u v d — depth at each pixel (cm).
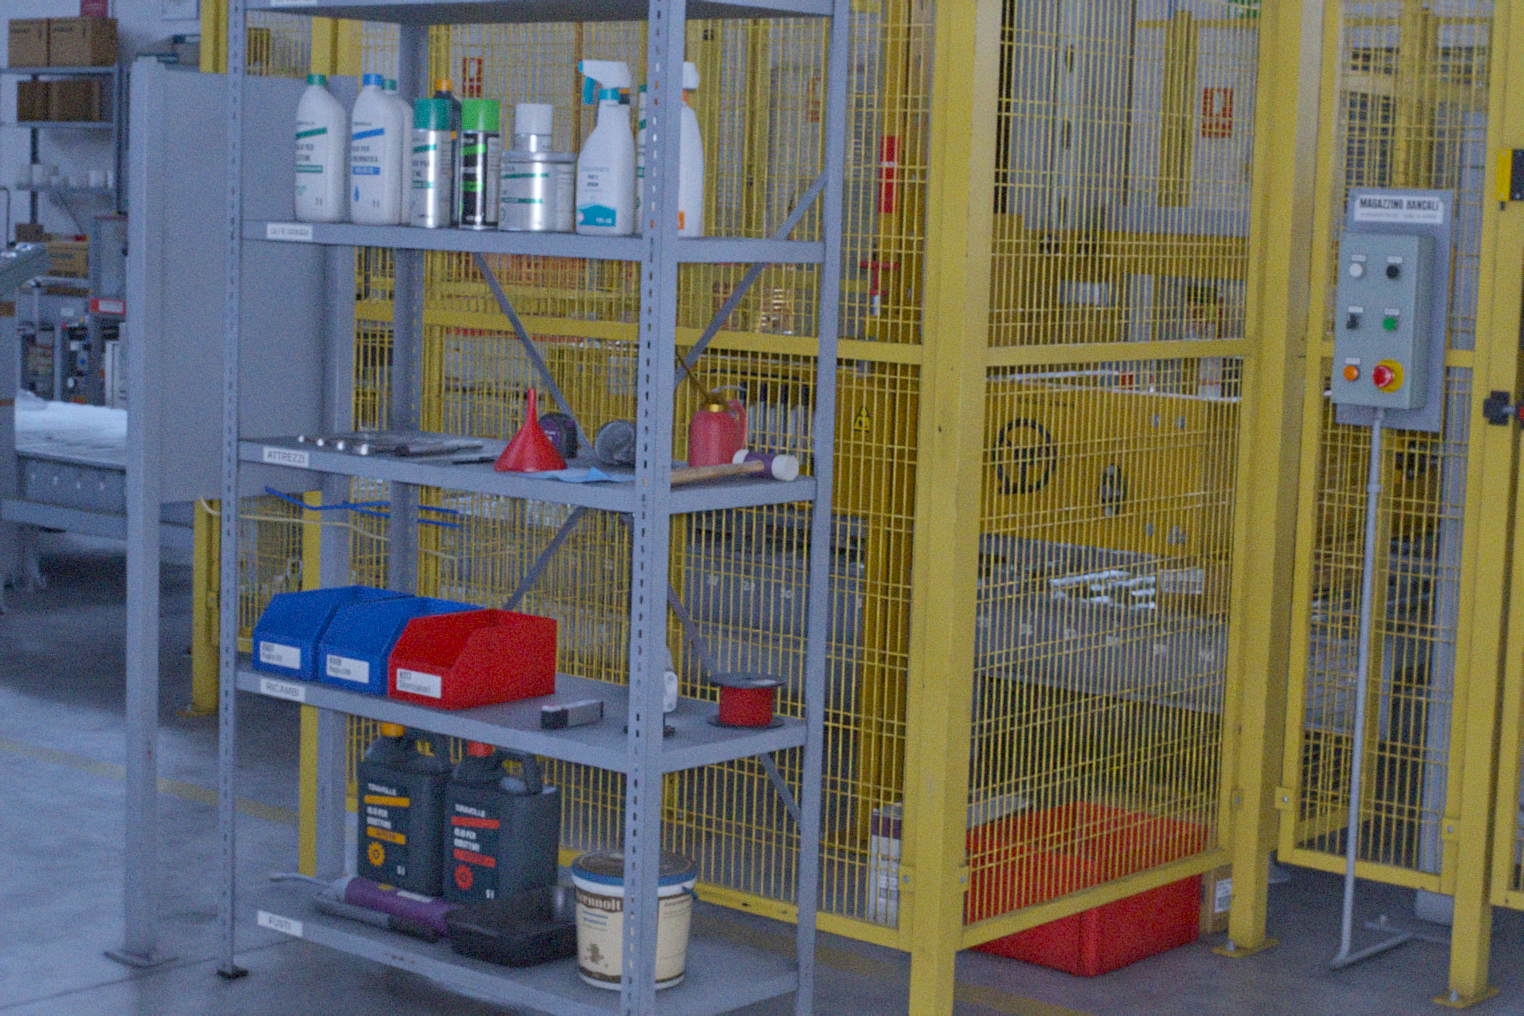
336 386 506.0
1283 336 501.3
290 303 500.6
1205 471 546.1
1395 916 539.4
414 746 488.6
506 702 447.9
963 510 428.9
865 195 934.2
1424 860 535.4
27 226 1663.5
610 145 416.7
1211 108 1164.9
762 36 934.8
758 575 657.6
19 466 845.2
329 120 457.5
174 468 484.1
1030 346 441.1
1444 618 529.5
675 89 399.1
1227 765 504.7
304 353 504.3
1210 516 549.3
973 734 621.0
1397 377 478.7
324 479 509.7
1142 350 466.8
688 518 714.5
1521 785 551.1
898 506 583.1
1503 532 476.2
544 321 483.3
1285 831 509.2
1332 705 561.7
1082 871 471.4
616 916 425.0
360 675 452.1
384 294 1184.9
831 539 681.6
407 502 499.1
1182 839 513.1
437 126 440.3
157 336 473.4
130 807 481.9
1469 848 484.1
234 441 464.2
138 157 468.8
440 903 454.9
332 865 516.5
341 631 461.9
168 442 482.5
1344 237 483.5
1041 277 775.7
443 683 439.8
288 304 500.3
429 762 484.7
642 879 410.7
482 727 430.9
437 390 646.2
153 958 482.6
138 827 480.8
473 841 468.1
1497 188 471.4
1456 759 486.1
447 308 544.7
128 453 475.7
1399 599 622.7
